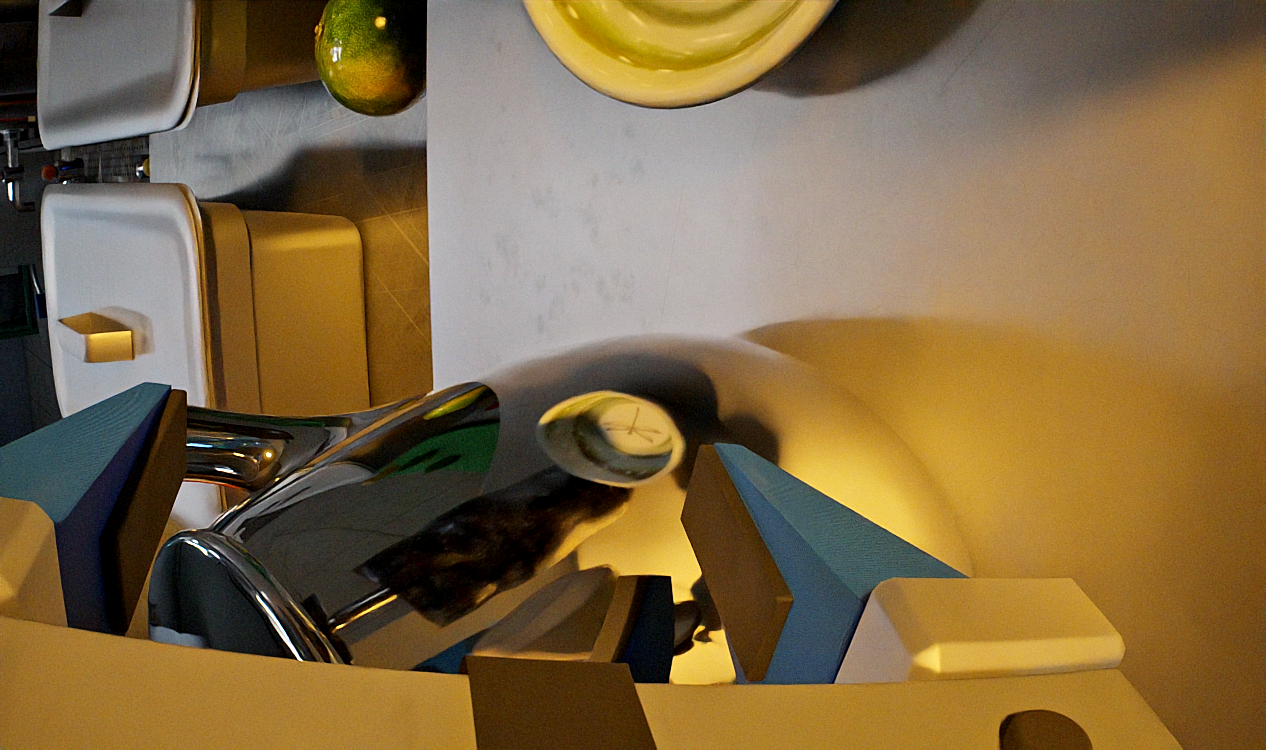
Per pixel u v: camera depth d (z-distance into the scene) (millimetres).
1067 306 162
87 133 502
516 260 264
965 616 74
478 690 51
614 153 233
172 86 404
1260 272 136
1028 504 173
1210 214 140
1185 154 142
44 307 2478
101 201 492
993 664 71
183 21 380
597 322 246
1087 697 61
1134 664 160
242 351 431
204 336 405
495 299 273
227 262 419
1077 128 155
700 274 221
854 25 182
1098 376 160
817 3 161
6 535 59
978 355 176
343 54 373
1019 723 54
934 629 72
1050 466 169
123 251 481
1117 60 147
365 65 373
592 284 245
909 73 176
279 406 455
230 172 592
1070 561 168
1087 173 155
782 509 103
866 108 184
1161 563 155
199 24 376
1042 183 162
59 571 65
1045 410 168
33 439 83
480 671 53
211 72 397
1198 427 147
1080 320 161
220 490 421
